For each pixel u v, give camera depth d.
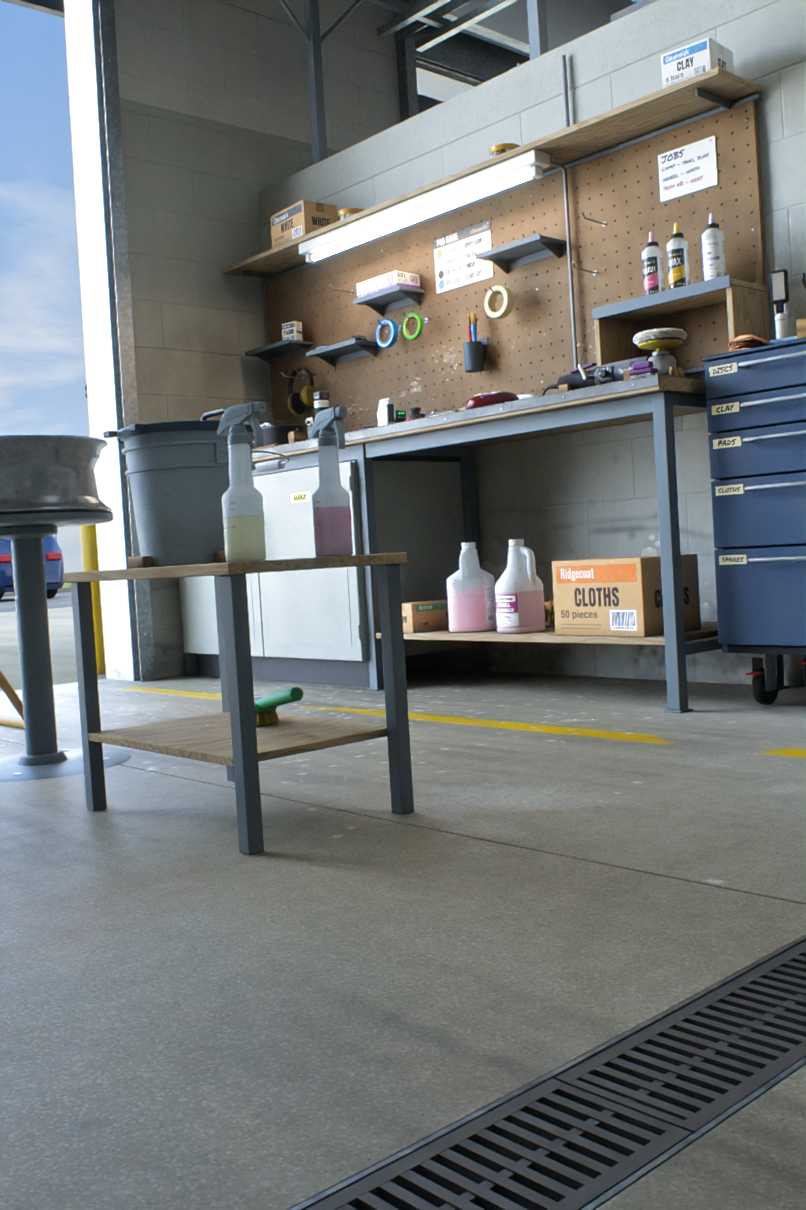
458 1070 1.009
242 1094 0.986
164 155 4.913
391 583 2.016
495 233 4.132
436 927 1.405
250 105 5.221
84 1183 0.852
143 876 1.717
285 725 2.153
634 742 2.621
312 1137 0.905
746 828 1.788
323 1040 1.090
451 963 1.277
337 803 2.156
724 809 1.922
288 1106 0.960
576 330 3.887
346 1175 0.845
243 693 1.803
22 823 2.134
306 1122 0.930
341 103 5.585
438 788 2.240
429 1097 0.962
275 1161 0.871
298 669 4.348
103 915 1.531
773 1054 1.003
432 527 4.199
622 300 3.736
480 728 2.967
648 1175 0.819
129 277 4.716
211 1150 0.892
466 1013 1.135
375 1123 0.922
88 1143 0.913
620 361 3.241
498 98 4.109
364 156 4.675
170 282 4.928
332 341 4.871
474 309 4.237
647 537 3.761
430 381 4.439
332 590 4.060
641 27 3.632
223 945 1.383
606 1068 0.998
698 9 3.473
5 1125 0.950
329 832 1.930
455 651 4.477
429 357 4.434
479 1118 0.921
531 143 3.699
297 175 5.015
